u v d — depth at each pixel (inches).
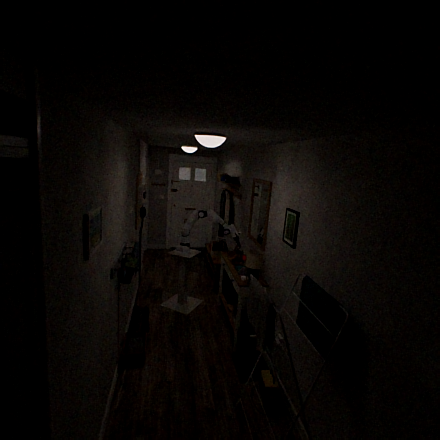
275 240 113.32
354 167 67.12
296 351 92.16
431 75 25.59
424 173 48.77
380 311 57.39
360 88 31.19
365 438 60.14
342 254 70.35
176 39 22.12
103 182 71.00
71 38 23.52
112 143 80.39
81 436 59.89
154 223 247.93
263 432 86.54
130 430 83.94
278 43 21.41
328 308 67.21
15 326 36.47
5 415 76.93
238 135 93.89
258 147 139.39
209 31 20.32
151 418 88.30
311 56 23.40
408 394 50.20
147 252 240.64
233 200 187.02
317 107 42.40
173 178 243.30
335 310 64.85
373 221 60.30
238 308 118.40
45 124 36.47
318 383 78.70
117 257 94.09
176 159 240.51
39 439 40.26
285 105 42.73
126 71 31.63
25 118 32.04
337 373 70.47
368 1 15.32
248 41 21.47
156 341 125.35
